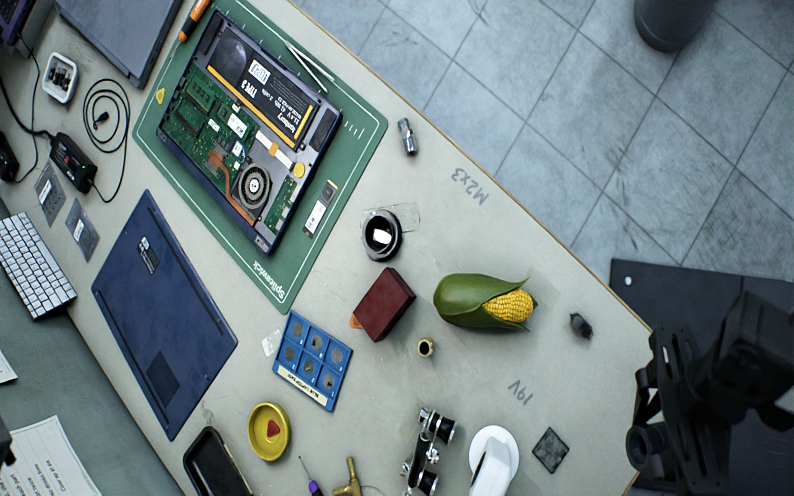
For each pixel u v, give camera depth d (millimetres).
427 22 1486
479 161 1420
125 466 736
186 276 788
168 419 788
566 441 616
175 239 802
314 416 716
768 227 1183
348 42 1558
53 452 643
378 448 687
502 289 599
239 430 751
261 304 750
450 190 677
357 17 1554
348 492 680
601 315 612
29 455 609
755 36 1211
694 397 379
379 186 706
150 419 804
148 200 823
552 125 1365
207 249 785
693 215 1243
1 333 722
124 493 695
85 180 852
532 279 640
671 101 1272
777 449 601
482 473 524
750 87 1211
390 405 685
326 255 724
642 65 1299
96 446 718
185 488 777
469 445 651
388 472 681
